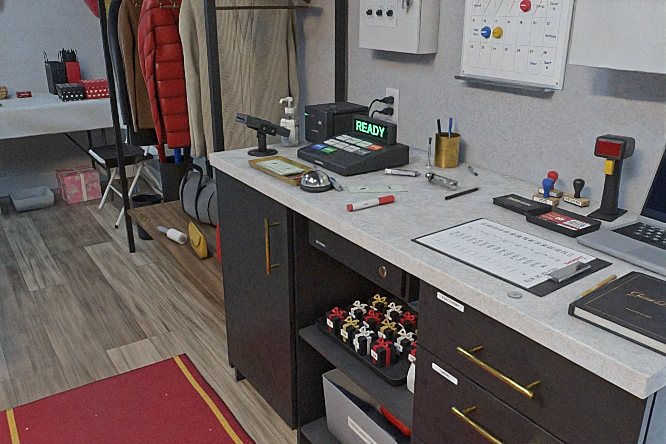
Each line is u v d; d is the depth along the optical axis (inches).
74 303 113.45
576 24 50.98
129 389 87.90
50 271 126.80
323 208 57.12
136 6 105.50
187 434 78.89
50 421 81.22
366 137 74.75
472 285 41.74
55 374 91.92
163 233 118.85
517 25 62.70
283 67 94.99
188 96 89.62
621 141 50.78
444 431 48.54
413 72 77.92
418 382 50.22
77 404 84.58
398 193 61.56
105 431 79.45
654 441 34.99
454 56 71.39
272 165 70.43
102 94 161.32
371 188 62.99
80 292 117.72
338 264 70.05
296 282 67.34
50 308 111.60
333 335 66.13
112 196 170.98
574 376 36.58
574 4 57.21
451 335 45.49
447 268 44.38
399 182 65.26
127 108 120.67
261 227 70.36
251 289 76.56
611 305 37.25
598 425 35.79
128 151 153.05
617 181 53.71
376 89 85.04
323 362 73.35
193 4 84.69
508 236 49.92
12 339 101.38
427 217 54.77
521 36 62.55
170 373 91.55
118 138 126.87
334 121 79.27
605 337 35.30
